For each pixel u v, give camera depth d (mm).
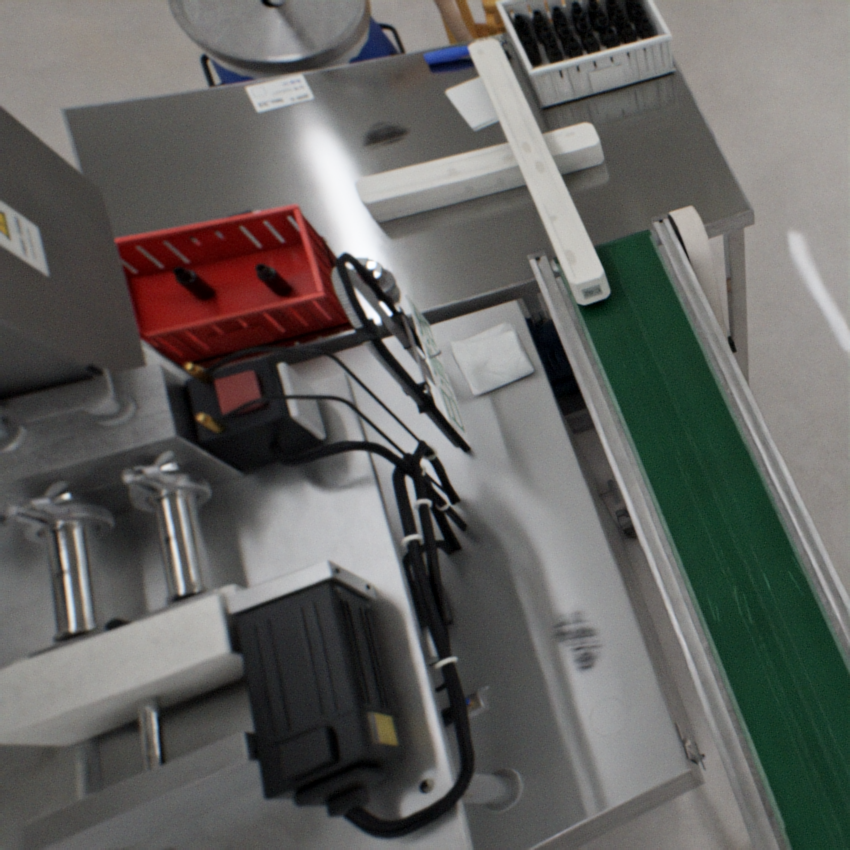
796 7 2960
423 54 1643
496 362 1377
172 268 1418
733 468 1230
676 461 1230
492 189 1533
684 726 1534
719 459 1235
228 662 852
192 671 836
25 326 866
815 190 2629
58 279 952
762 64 2840
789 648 1122
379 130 1584
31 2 2698
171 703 881
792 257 2515
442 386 1190
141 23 2706
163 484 910
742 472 1228
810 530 1194
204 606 849
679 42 2857
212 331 1324
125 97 2588
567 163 1553
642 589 2056
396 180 1477
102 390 889
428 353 1191
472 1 2864
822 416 2291
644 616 1611
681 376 1292
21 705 808
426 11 2830
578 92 1641
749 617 1137
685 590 1151
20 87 2570
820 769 1061
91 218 1074
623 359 1298
